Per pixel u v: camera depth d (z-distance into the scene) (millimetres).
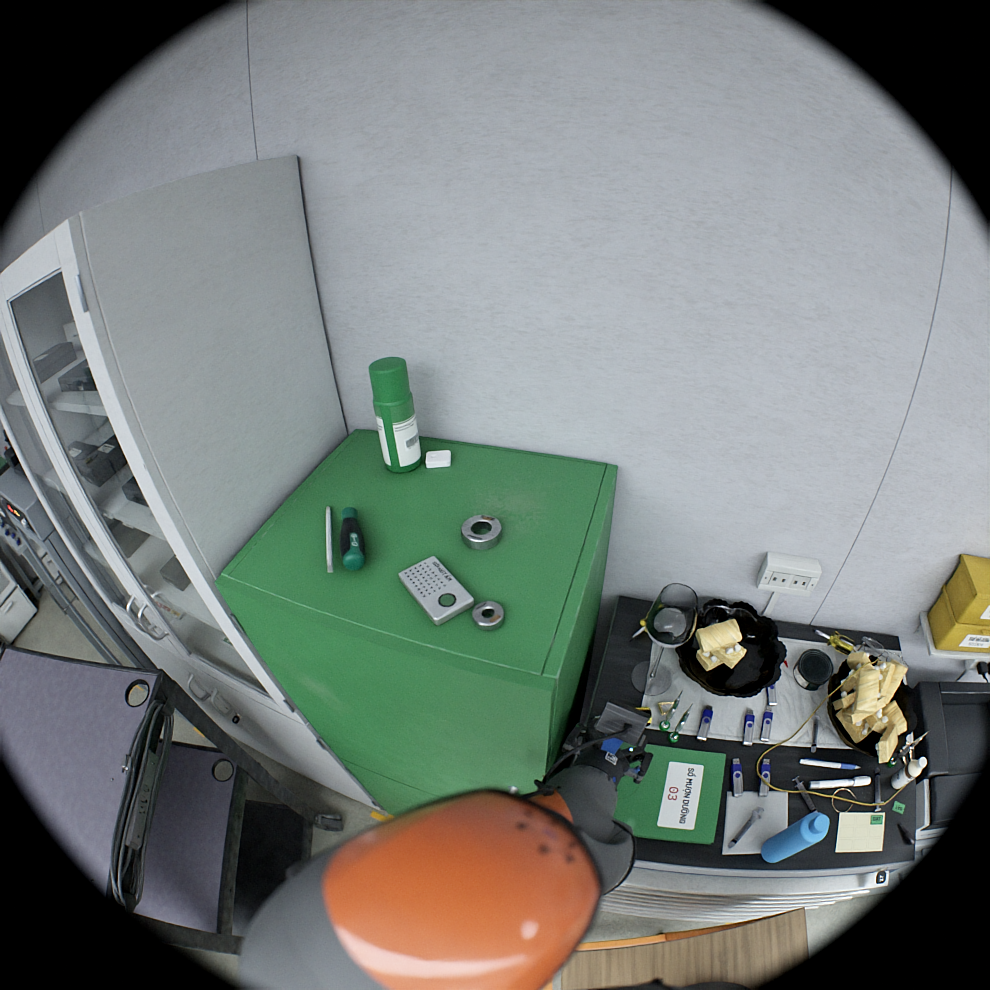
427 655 577
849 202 464
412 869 154
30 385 592
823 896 530
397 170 658
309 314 828
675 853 598
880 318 541
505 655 570
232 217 590
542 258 689
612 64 466
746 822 615
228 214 580
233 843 826
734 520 852
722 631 836
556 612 617
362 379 938
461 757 765
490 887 149
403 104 582
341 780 1302
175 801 878
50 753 582
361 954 125
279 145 668
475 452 909
